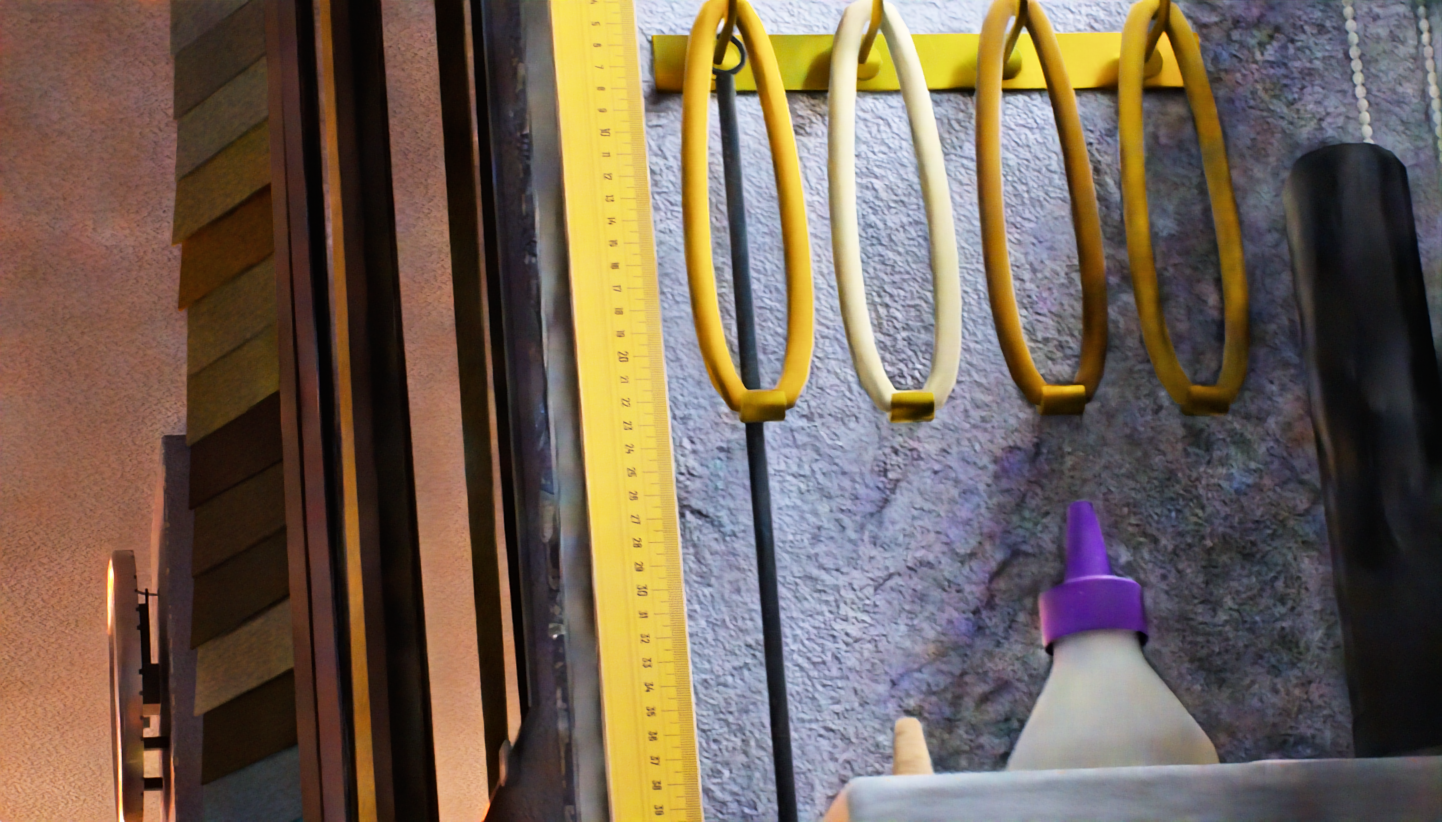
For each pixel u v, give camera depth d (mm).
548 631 1624
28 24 4052
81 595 5811
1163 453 1690
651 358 1637
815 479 1661
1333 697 1664
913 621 1646
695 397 1665
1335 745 1657
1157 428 1693
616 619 1595
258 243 2086
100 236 4578
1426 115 1766
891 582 1650
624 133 1672
